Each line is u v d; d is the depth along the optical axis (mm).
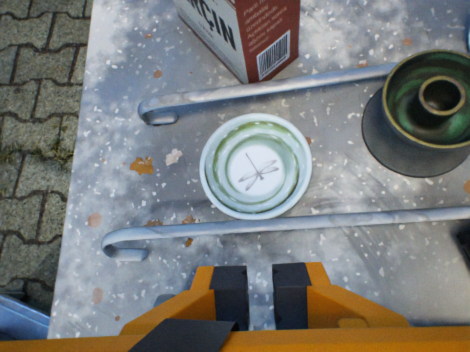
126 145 360
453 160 313
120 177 352
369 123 330
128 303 320
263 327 301
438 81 282
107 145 363
